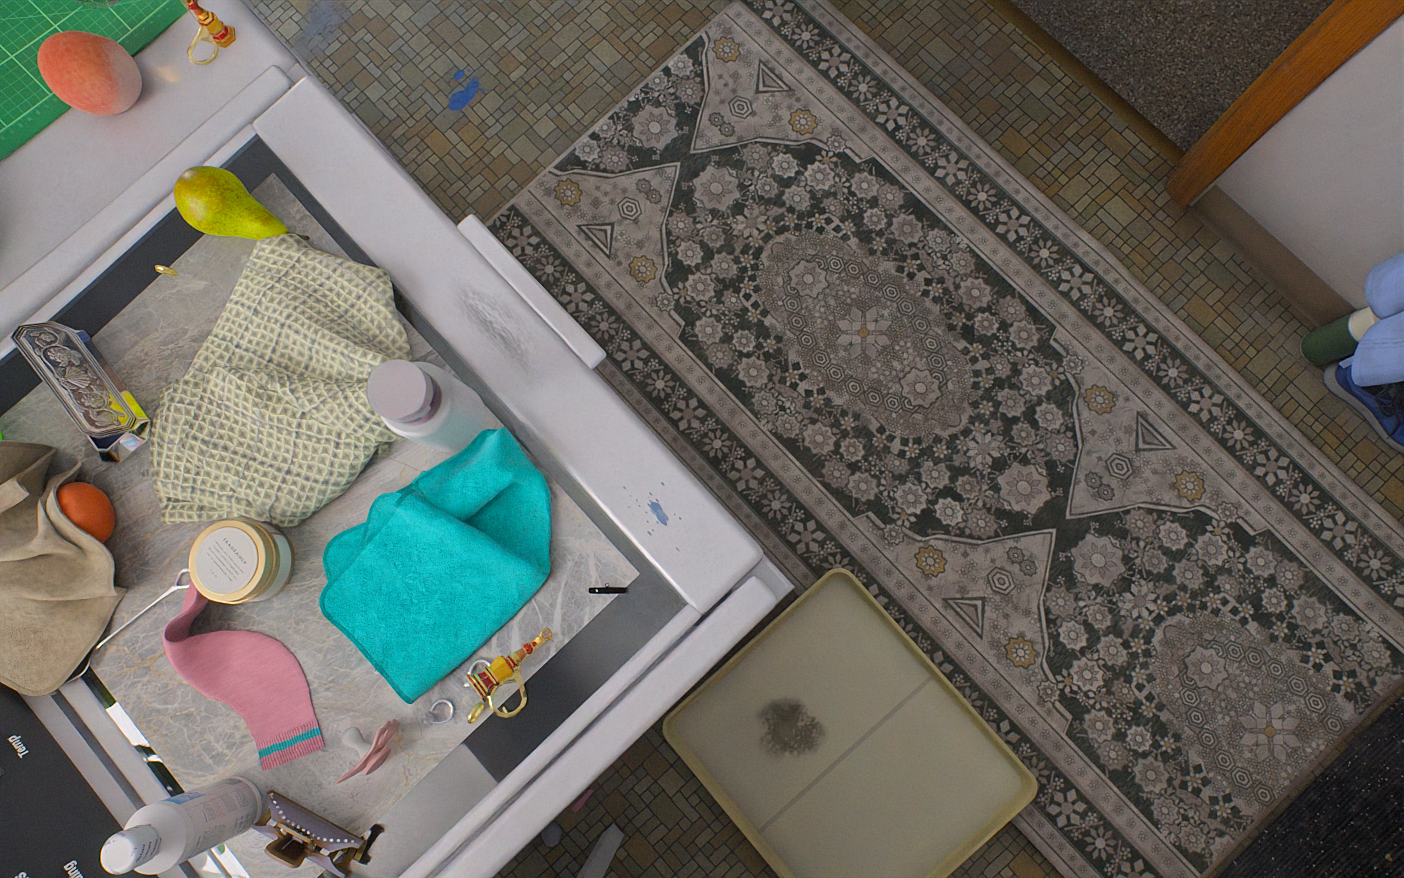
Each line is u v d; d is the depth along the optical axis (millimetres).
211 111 865
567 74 1846
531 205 1799
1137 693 1585
